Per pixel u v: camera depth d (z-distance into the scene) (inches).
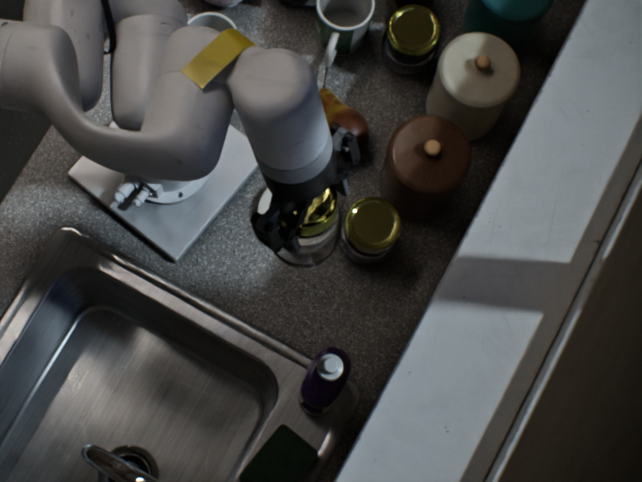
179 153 38.26
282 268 62.23
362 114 64.67
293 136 39.19
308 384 54.33
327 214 47.64
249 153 63.48
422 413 49.29
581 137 52.71
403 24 62.13
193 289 62.03
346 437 59.54
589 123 52.90
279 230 46.56
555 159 52.44
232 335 61.15
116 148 38.79
